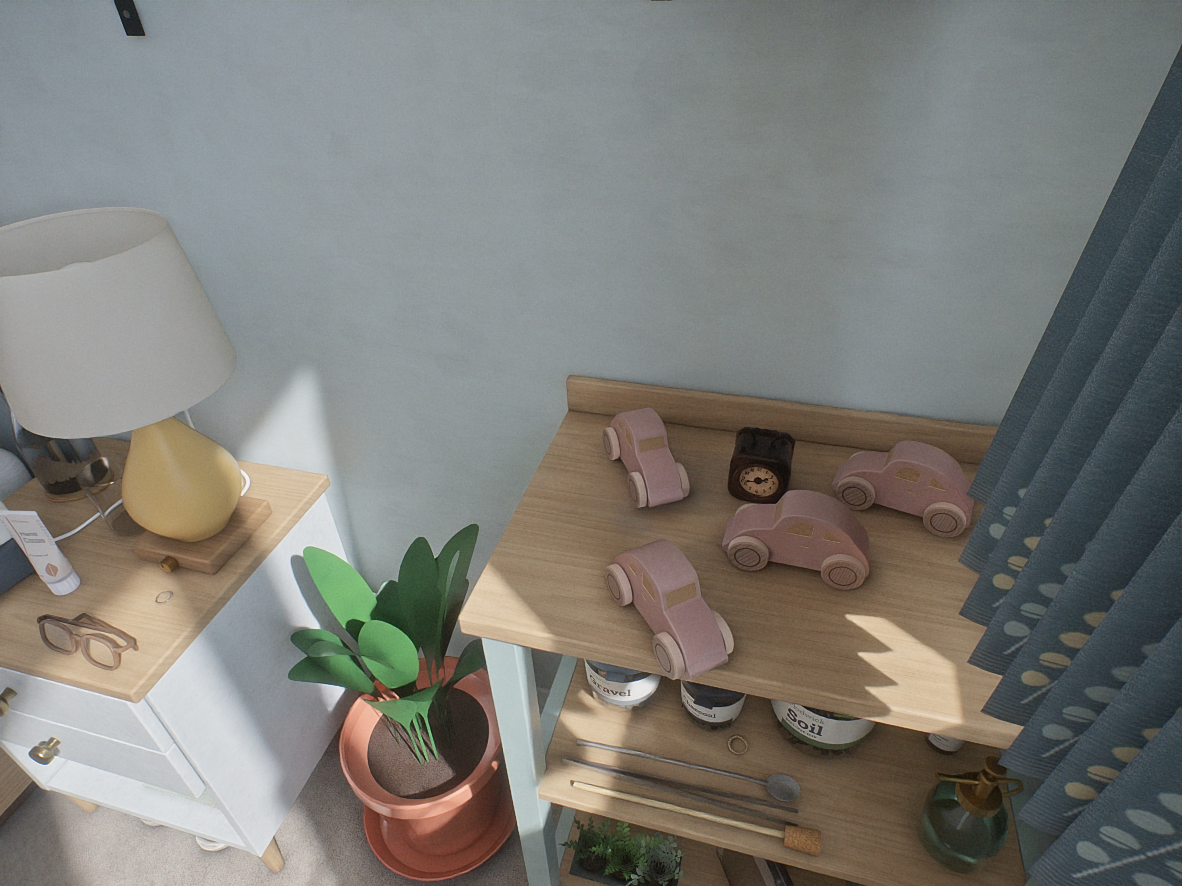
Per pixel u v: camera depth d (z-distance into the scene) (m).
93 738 0.898
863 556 0.608
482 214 0.775
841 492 0.704
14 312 0.662
